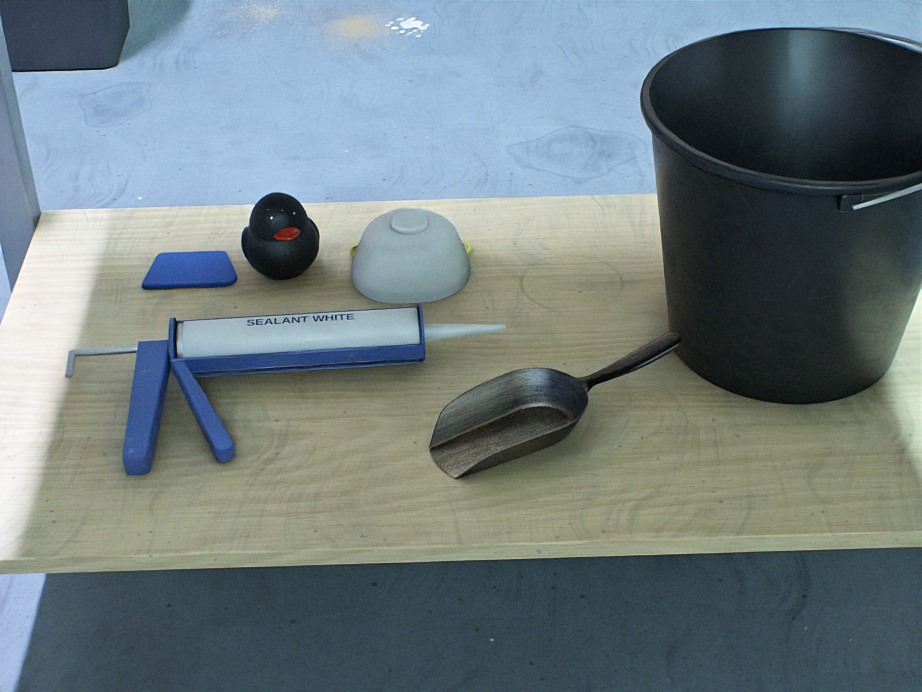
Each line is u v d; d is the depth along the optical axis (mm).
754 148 1471
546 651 1408
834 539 1242
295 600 1464
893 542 1246
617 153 2148
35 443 1345
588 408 1373
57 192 2084
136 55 2421
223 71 2372
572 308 1499
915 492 1278
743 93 1442
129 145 2187
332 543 1239
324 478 1303
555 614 1445
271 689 1376
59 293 1533
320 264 1568
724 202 1248
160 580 1488
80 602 1466
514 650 1409
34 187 1638
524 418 1361
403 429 1353
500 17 2515
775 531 1242
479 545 1236
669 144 1255
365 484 1296
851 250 1245
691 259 1323
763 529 1244
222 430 1319
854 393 1379
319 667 1396
